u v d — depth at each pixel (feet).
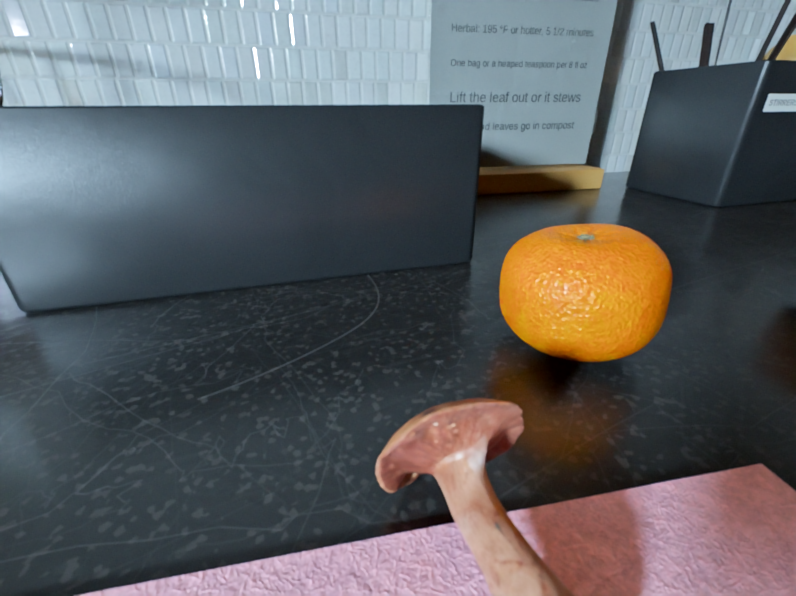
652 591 0.253
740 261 0.816
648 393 0.441
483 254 0.865
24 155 0.532
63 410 0.422
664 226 1.059
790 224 1.069
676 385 0.453
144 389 0.453
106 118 0.540
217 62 1.326
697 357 0.504
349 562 0.271
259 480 0.341
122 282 0.638
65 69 1.227
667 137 1.371
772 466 0.351
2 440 0.384
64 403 0.433
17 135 0.521
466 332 0.564
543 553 0.276
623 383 0.457
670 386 0.452
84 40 1.210
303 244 0.695
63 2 1.161
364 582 0.259
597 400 0.431
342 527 0.302
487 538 0.237
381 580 0.260
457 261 0.800
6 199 0.548
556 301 0.426
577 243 0.443
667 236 0.977
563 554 0.275
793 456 0.360
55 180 0.554
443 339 0.547
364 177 0.674
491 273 0.765
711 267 0.786
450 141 0.688
